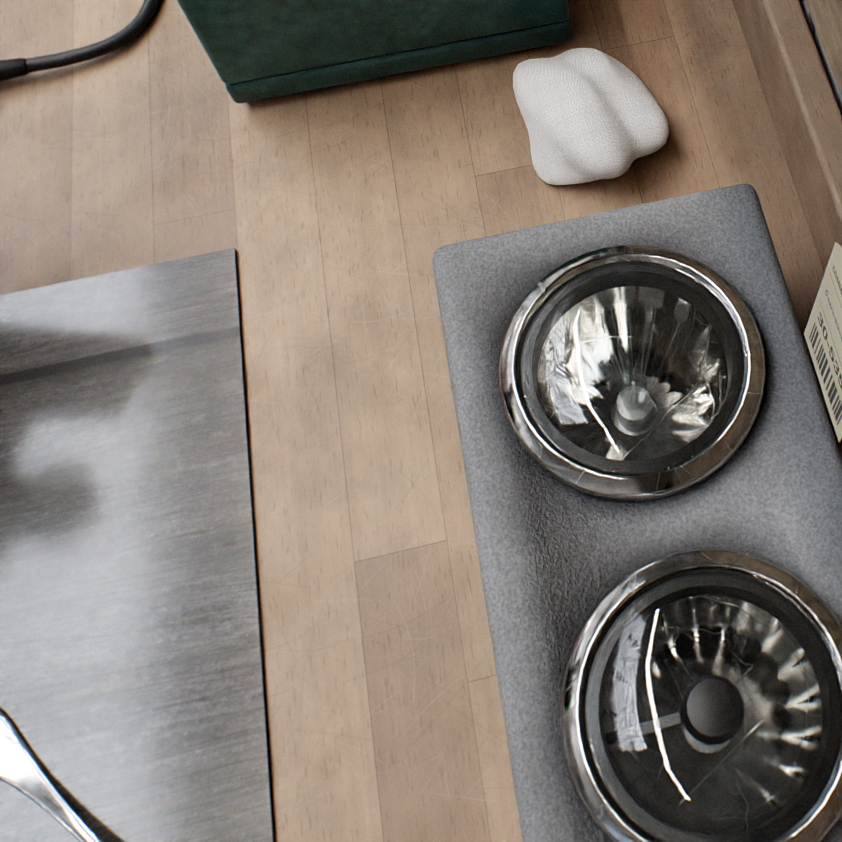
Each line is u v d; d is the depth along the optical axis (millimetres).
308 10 562
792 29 572
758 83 628
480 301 471
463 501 517
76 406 535
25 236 581
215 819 453
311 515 514
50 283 568
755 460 440
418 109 619
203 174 599
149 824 452
